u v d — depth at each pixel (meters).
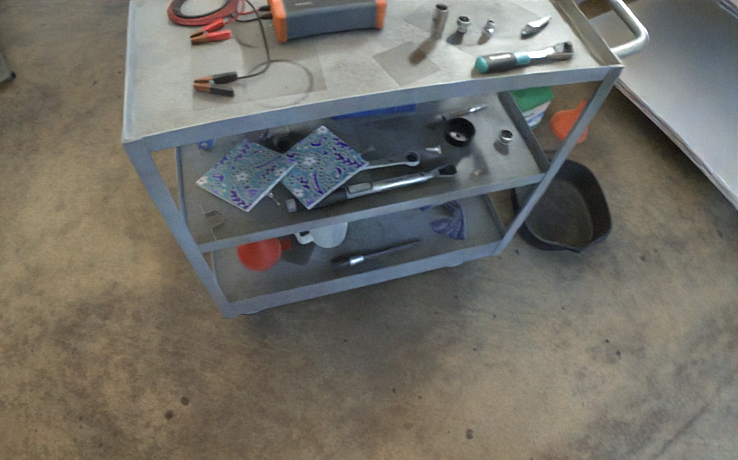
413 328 1.429
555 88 1.969
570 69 0.733
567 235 1.617
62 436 1.181
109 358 1.305
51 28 1.968
